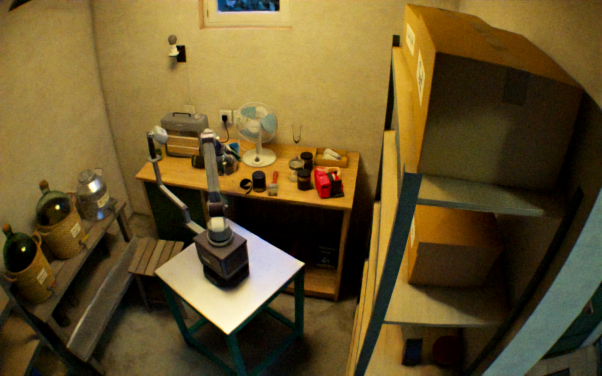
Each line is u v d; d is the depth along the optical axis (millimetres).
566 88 517
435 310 861
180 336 2214
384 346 1188
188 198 2236
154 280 2610
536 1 765
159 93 2511
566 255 586
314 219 2825
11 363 1213
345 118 2343
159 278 1752
